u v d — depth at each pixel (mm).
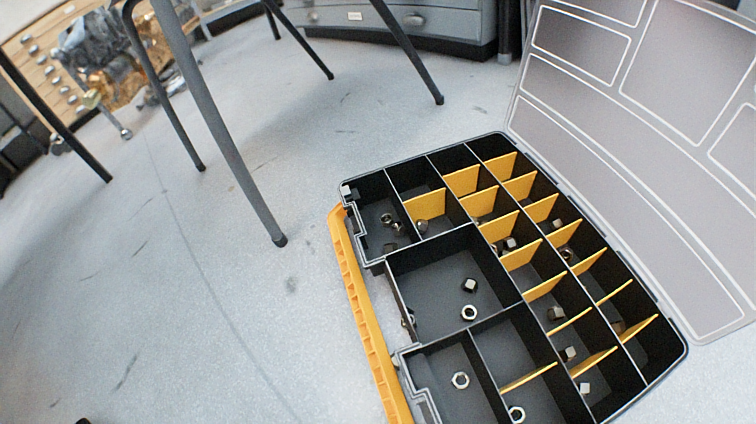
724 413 168
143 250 507
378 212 463
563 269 290
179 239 507
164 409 297
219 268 444
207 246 481
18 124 1134
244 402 301
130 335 379
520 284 346
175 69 1199
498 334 311
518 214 351
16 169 1503
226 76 1142
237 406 298
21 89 424
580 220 321
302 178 553
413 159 434
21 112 1415
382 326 346
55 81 1172
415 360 285
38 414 277
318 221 474
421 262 377
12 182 1358
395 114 648
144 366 341
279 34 1388
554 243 347
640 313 252
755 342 196
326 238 449
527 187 409
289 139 656
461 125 582
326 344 341
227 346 353
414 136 581
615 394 221
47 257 574
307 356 333
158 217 567
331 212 436
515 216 355
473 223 341
